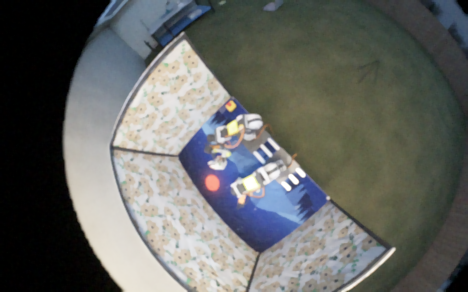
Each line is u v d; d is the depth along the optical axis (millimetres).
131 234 299
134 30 1216
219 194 1050
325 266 415
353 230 516
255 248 964
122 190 323
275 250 869
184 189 900
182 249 447
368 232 409
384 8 2426
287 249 779
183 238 524
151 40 2159
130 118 441
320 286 309
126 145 489
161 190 652
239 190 689
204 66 699
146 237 295
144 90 441
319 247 583
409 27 2262
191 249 502
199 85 789
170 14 1554
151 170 670
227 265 599
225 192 1053
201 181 1069
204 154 1107
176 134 927
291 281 430
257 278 589
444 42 1268
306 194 1042
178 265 328
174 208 654
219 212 1023
